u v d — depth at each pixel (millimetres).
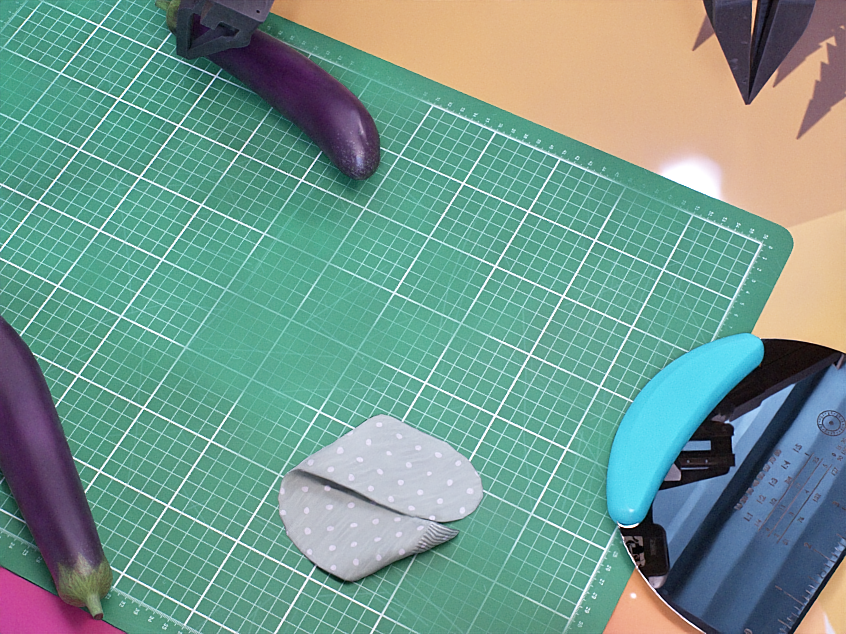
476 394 1109
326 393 1110
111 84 1243
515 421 1099
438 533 1041
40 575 1045
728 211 1184
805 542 1041
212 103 1234
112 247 1170
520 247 1169
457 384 1113
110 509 1068
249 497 1072
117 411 1104
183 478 1079
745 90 947
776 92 1241
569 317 1140
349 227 1178
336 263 1162
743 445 1075
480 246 1169
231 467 1083
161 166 1205
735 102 1237
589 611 1032
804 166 1207
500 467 1082
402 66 1255
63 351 1127
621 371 1118
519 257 1165
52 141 1217
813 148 1215
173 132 1221
